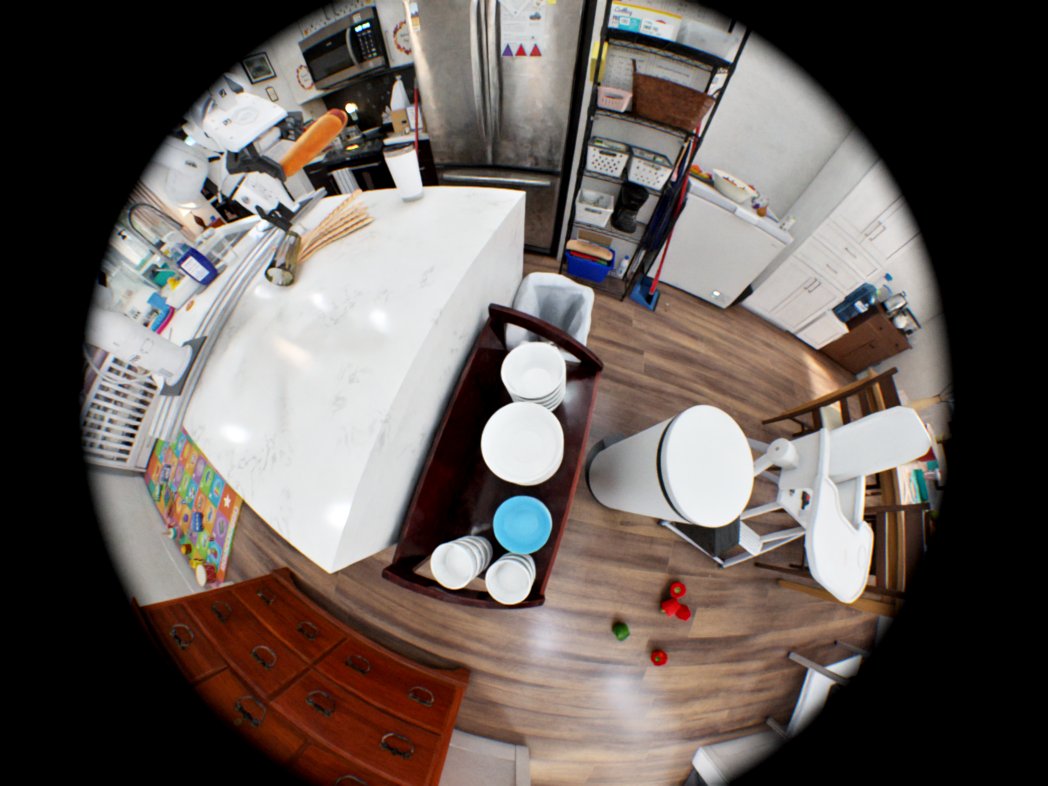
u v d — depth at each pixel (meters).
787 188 0.835
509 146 0.975
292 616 0.614
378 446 0.303
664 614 0.863
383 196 0.577
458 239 0.451
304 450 0.283
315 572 0.907
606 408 1.284
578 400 0.618
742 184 0.888
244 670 0.271
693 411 0.553
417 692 0.549
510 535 0.466
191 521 0.874
